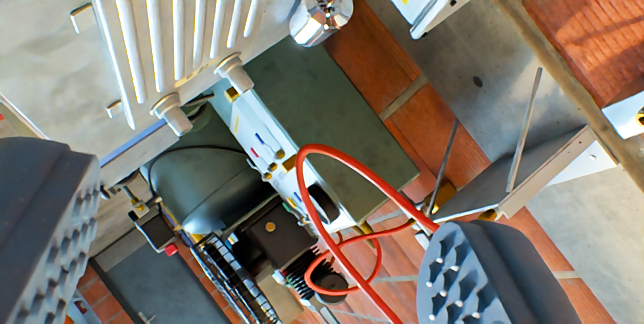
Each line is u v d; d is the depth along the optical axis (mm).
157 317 7123
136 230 7272
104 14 347
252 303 1475
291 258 1575
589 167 888
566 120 876
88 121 514
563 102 858
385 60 1262
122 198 5380
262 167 1355
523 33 845
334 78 1028
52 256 52
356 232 2129
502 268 68
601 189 908
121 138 621
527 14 839
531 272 67
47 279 53
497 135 1048
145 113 560
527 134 975
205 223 1608
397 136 1443
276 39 691
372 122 1026
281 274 1798
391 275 2254
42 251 50
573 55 816
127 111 530
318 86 1019
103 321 6854
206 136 1558
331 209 1011
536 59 849
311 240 1596
